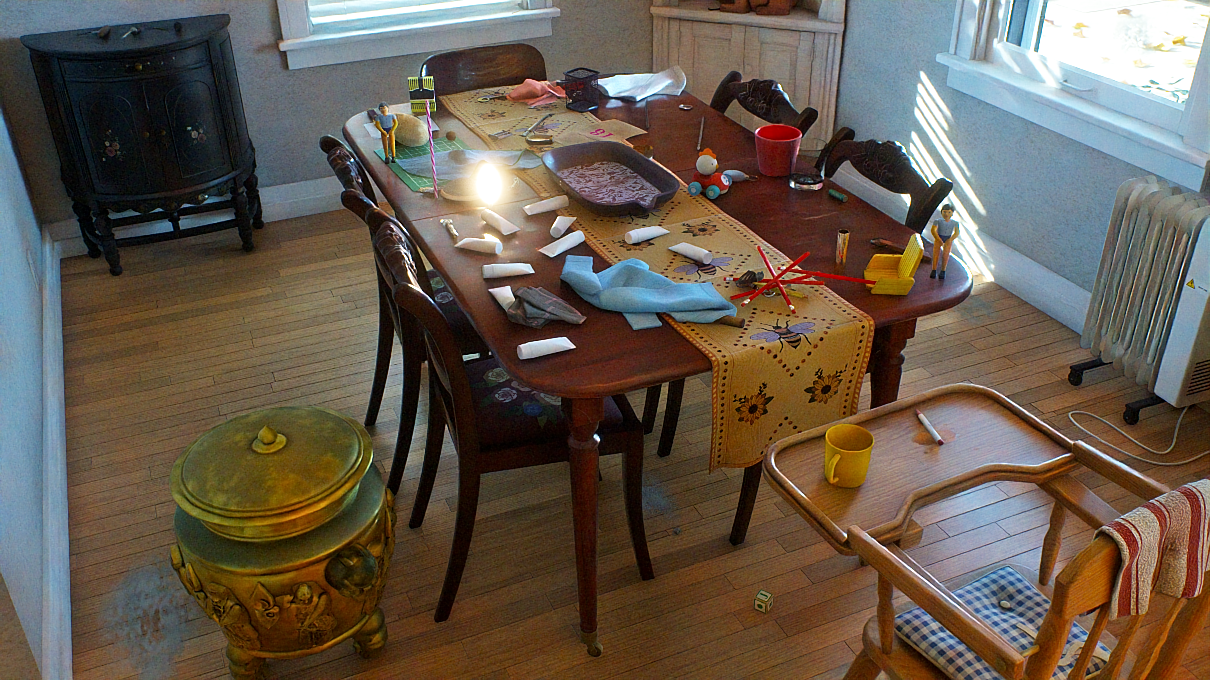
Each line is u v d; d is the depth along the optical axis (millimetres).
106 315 3620
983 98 3594
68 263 3956
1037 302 3562
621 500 2756
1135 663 1436
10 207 3222
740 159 2685
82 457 2948
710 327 1981
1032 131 3452
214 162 3766
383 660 2314
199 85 3632
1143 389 3153
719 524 2672
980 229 3770
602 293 2032
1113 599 1219
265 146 4125
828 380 2008
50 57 3473
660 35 4531
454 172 2617
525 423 2263
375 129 2907
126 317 3607
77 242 3989
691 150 2742
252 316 3600
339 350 3406
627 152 2627
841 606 2429
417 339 2587
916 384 3192
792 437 1669
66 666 2252
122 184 3658
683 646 2334
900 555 1479
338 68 4100
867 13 4081
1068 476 1620
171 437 3021
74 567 2578
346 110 4186
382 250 2090
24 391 2691
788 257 2222
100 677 2288
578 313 2016
